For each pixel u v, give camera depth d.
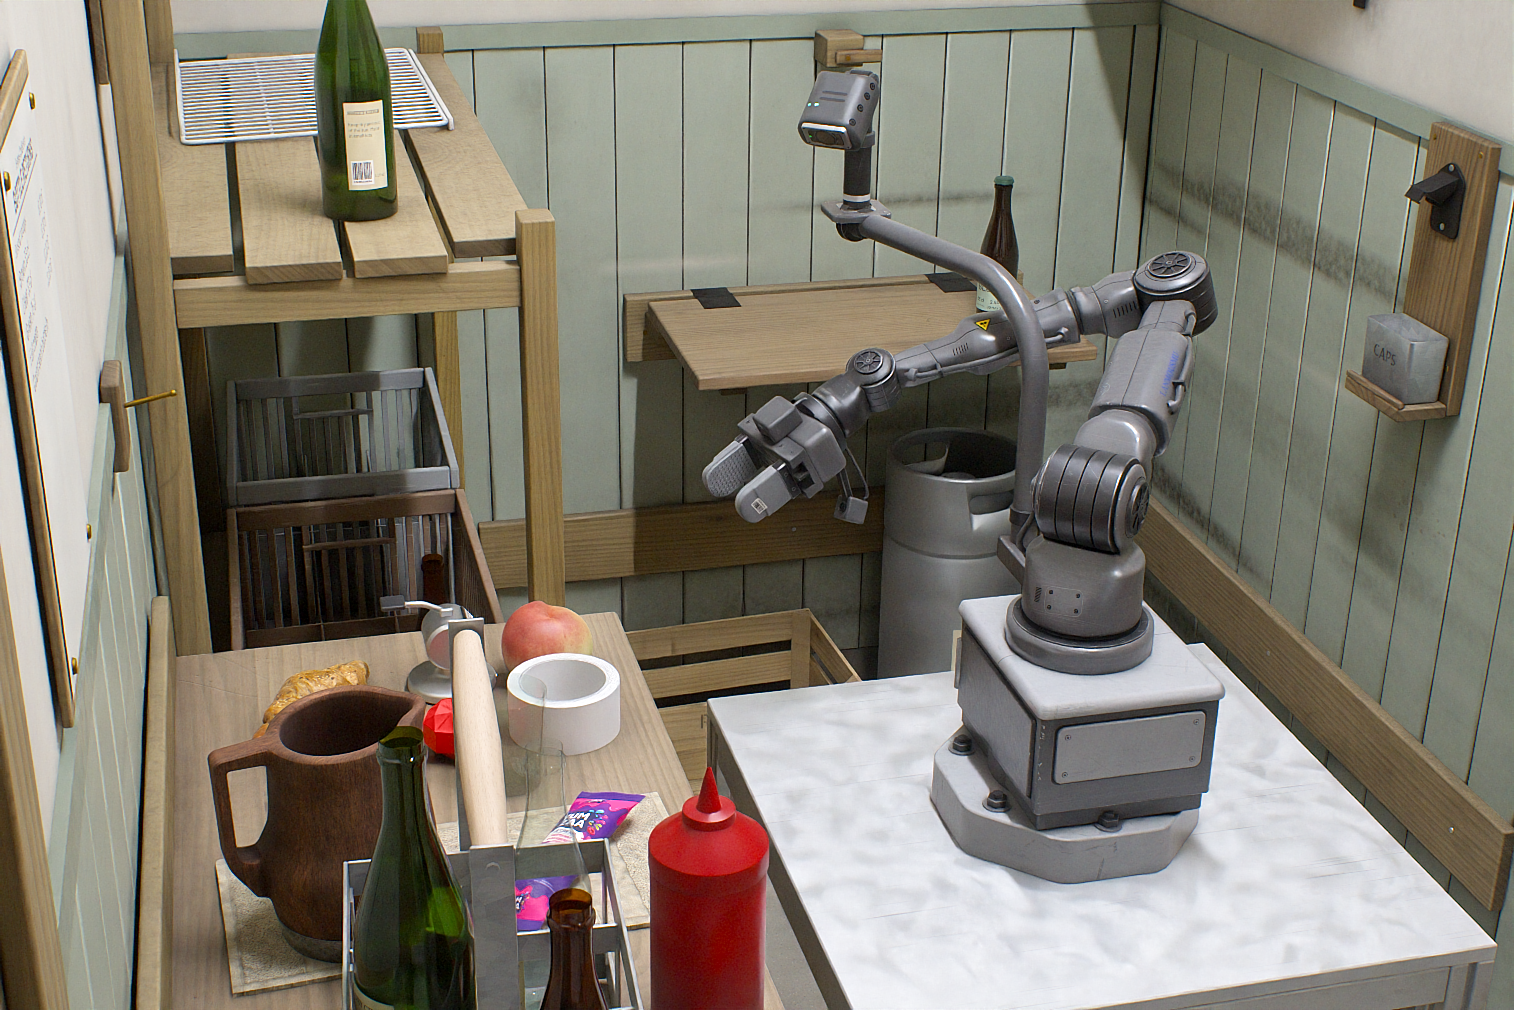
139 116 1.868
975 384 3.472
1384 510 2.765
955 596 3.272
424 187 3.011
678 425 3.361
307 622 2.806
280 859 1.463
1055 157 3.343
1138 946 1.670
